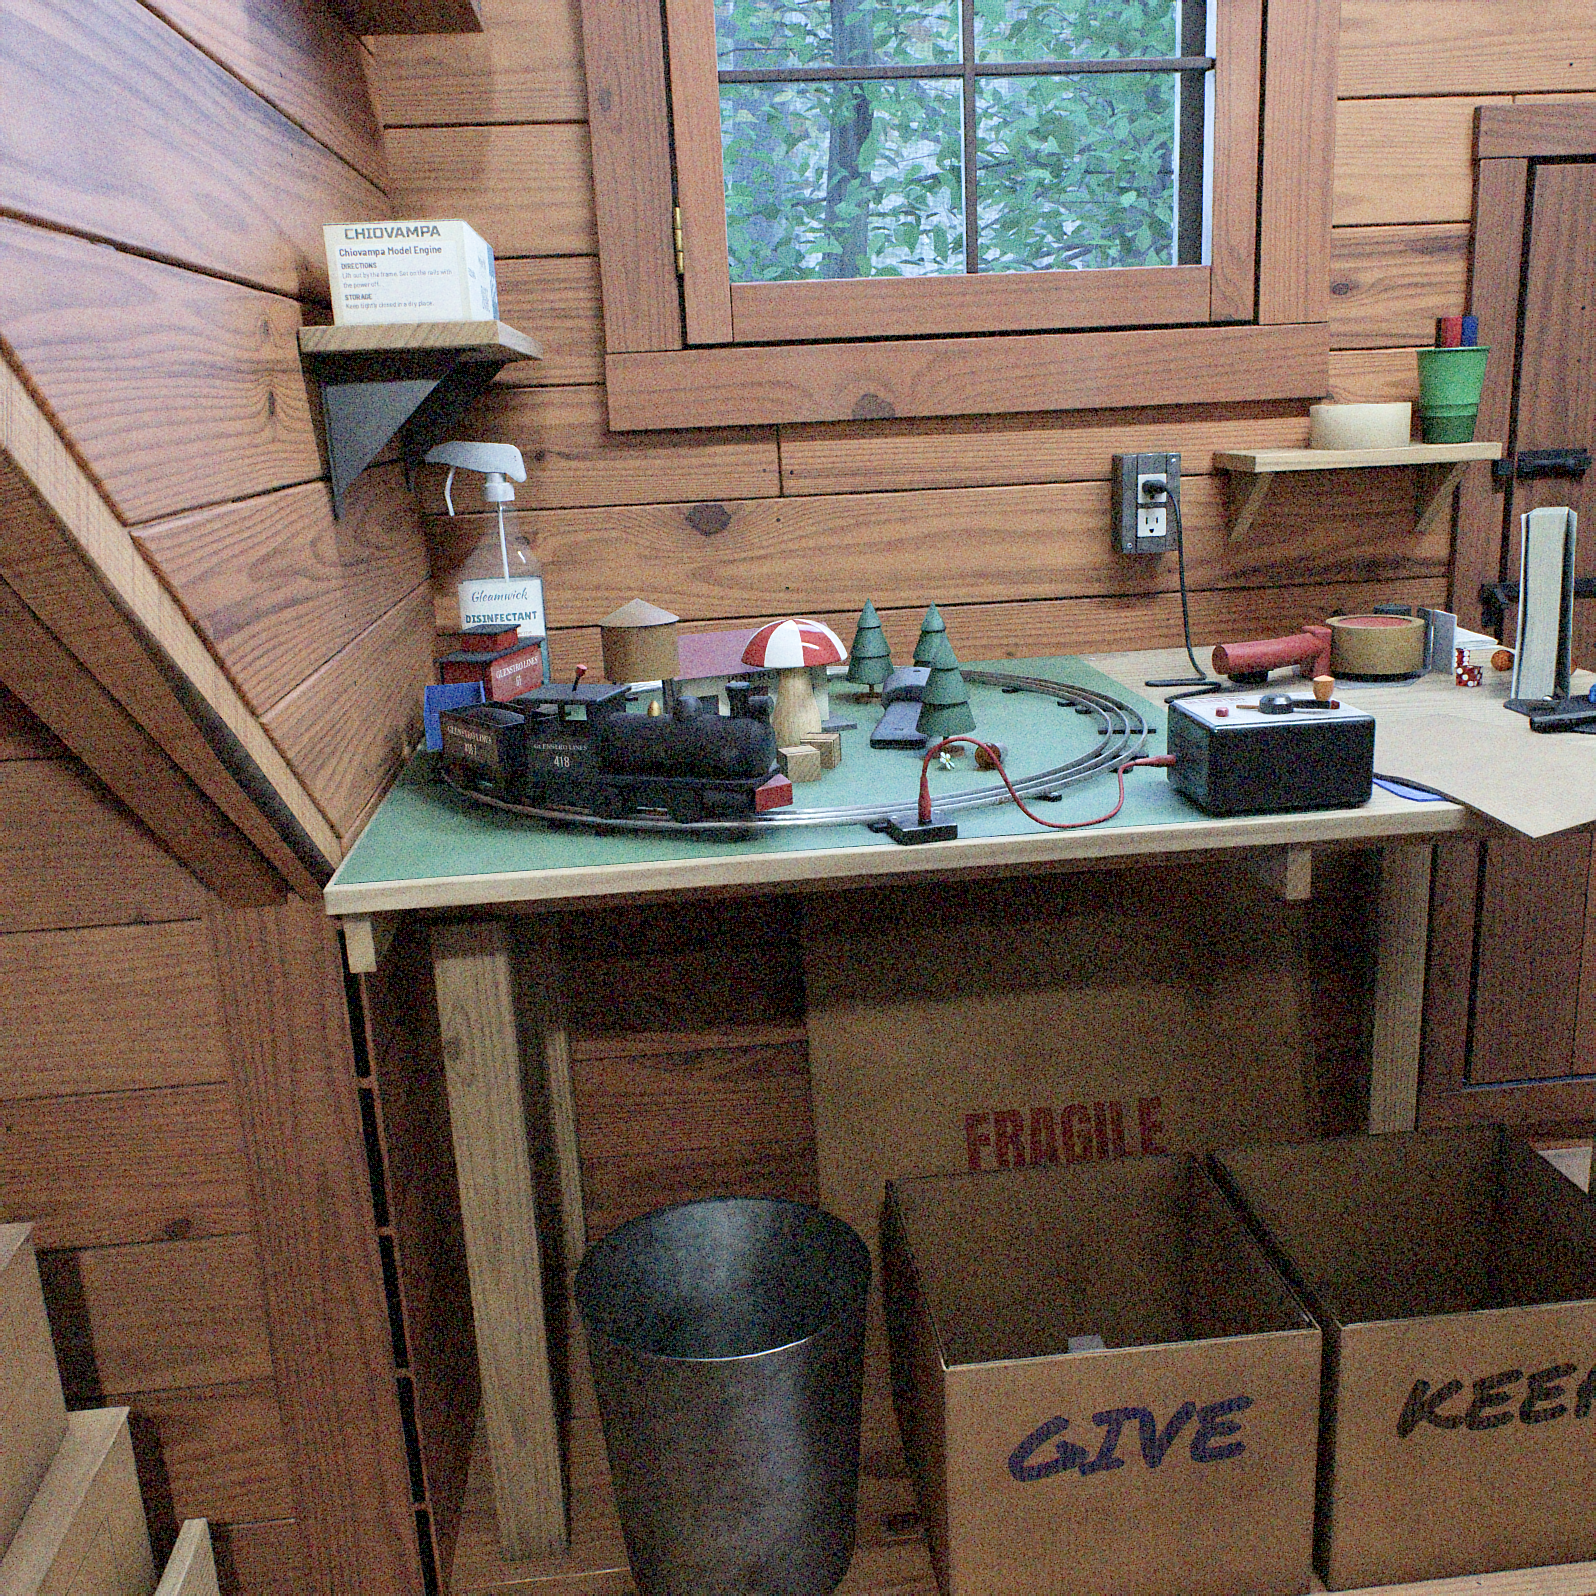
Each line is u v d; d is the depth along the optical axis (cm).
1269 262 177.7
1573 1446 137.6
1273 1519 136.1
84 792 119.0
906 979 190.9
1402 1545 138.4
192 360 89.9
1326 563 189.4
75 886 120.8
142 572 79.8
